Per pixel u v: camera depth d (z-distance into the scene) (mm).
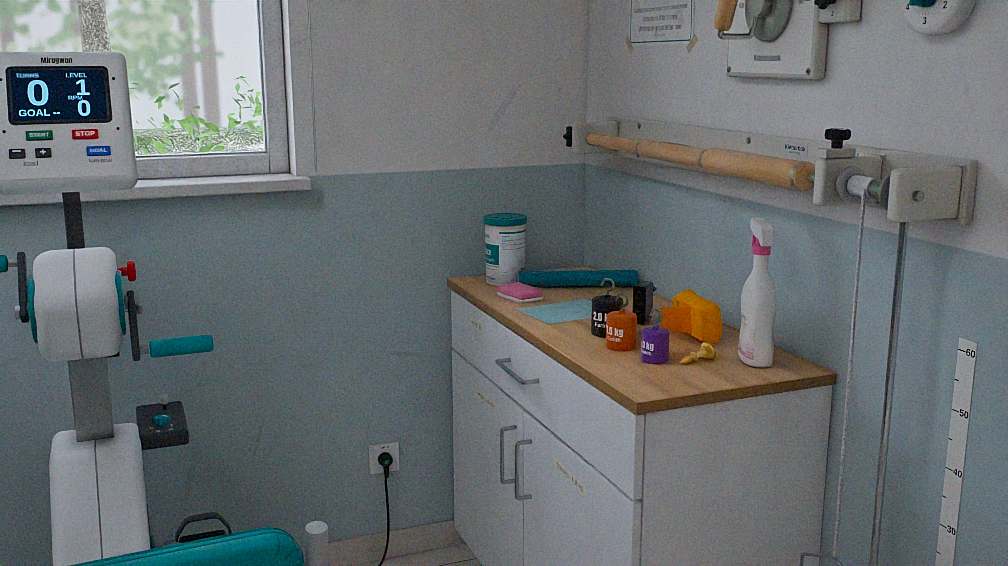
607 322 1959
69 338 1731
